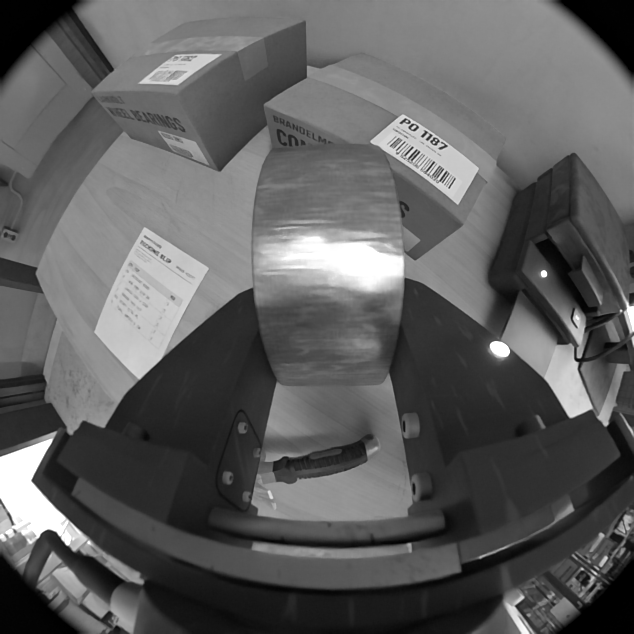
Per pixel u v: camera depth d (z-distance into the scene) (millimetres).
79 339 282
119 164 306
